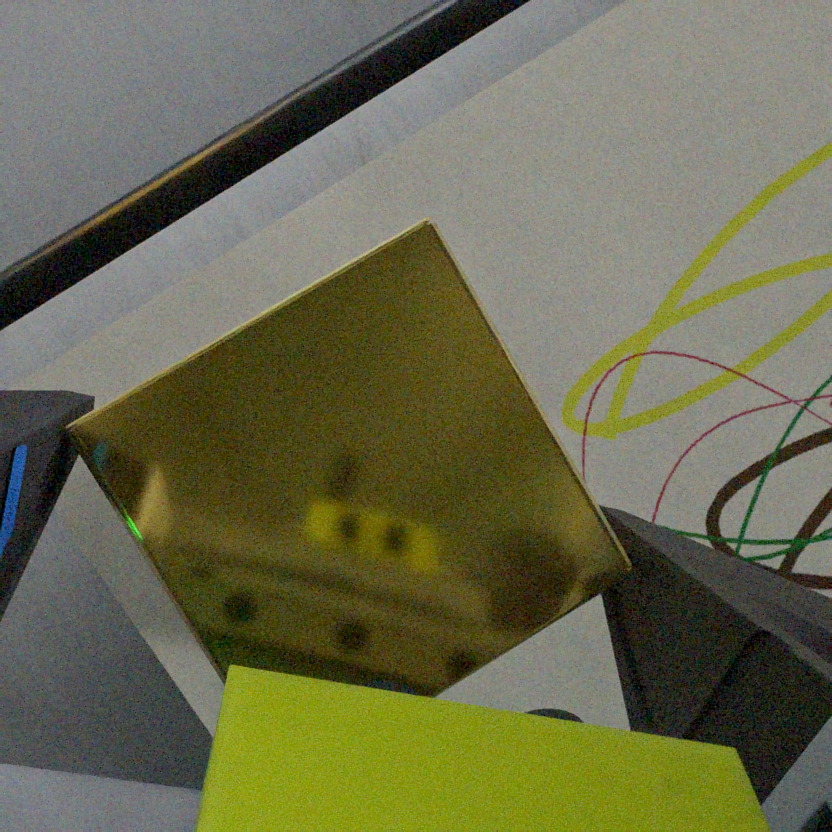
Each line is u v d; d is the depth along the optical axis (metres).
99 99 0.155
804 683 0.081
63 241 0.155
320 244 0.159
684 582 0.107
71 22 0.154
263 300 0.158
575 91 0.163
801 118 0.167
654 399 0.166
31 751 0.157
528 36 0.162
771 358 0.169
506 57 0.162
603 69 0.163
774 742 0.084
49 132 0.154
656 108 0.165
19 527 0.101
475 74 0.161
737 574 0.112
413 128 0.160
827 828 0.076
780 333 0.169
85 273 0.175
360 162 0.160
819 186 0.168
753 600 0.100
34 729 0.157
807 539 0.170
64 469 0.115
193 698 0.160
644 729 0.109
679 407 0.167
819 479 0.170
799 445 0.170
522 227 0.163
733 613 0.095
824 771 0.076
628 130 0.164
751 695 0.090
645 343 0.166
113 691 0.158
